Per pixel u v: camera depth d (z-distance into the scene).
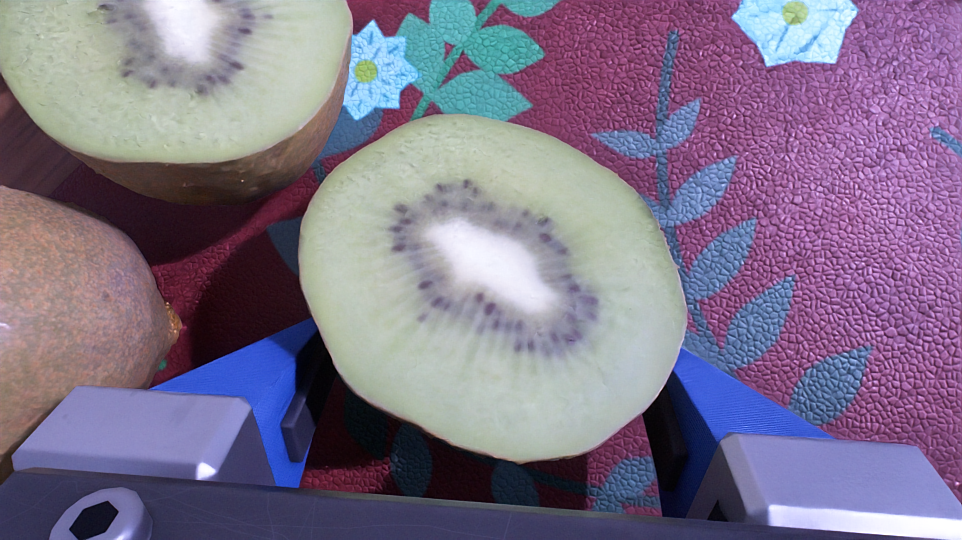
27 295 0.074
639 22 0.115
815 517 0.052
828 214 0.107
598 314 0.076
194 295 0.118
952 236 0.104
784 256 0.107
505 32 0.117
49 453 0.056
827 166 0.108
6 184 0.130
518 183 0.084
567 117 0.114
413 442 0.110
